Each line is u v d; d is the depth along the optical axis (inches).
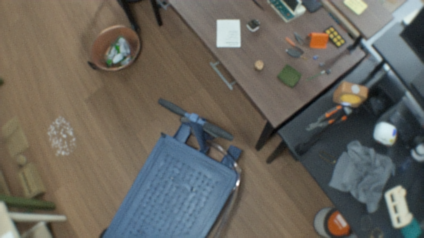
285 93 53.29
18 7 99.17
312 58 55.31
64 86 87.56
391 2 58.63
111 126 83.31
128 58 86.08
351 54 55.51
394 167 48.22
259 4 58.88
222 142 81.34
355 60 55.10
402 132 49.42
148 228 68.07
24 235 64.45
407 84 39.11
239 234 73.82
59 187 78.00
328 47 56.01
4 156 80.85
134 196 70.32
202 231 67.60
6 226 46.22
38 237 63.87
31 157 80.75
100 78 87.96
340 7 43.21
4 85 88.58
